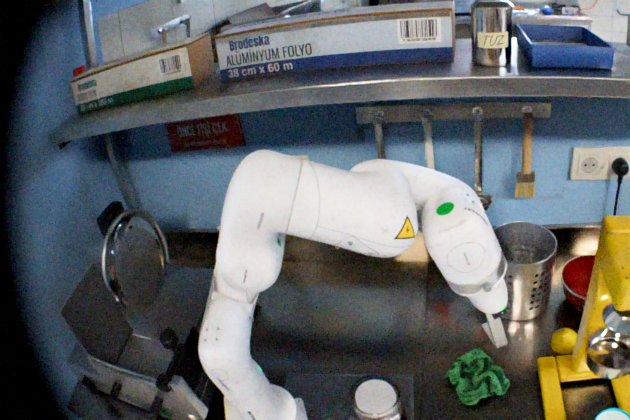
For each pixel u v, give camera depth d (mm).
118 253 647
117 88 610
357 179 431
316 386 733
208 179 945
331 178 414
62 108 643
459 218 464
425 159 938
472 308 922
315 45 613
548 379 719
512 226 929
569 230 1019
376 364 789
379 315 903
